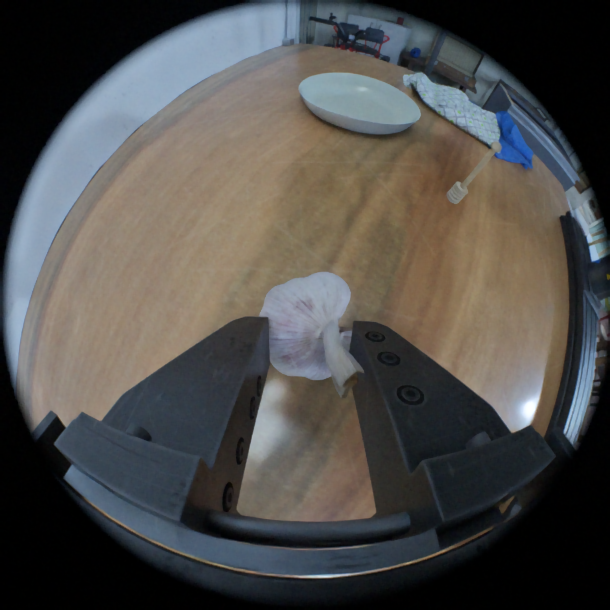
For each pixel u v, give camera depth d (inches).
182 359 2.51
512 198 9.85
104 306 7.41
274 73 11.77
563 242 9.73
